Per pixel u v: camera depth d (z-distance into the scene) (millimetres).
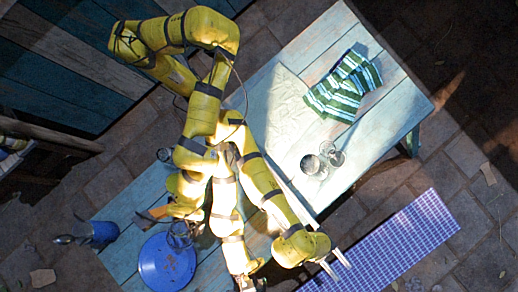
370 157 1302
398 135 1308
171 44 848
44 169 1893
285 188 1277
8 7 1235
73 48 1565
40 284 1979
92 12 1510
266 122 1311
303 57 1330
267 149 1303
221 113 953
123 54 978
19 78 1490
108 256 1277
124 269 1274
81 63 1641
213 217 1053
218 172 1005
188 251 1268
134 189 1295
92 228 1254
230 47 845
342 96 1298
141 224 865
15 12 1294
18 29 1348
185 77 1202
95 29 1572
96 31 1581
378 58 1329
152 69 1071
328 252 1251
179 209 911
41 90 1600
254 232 1283
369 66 1312
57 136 1760
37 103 1631
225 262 1276
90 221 1187
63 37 1501
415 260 1562
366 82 1307
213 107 843
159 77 1126
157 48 905
